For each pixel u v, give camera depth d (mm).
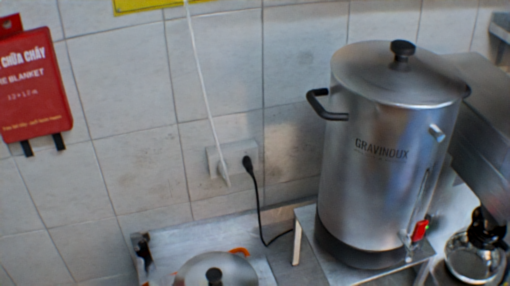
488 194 746
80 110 874
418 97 603
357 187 722
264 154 1102
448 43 1051
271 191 1192
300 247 1170
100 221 1081
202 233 1185
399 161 657
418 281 942
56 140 871
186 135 997
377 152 660
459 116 799
